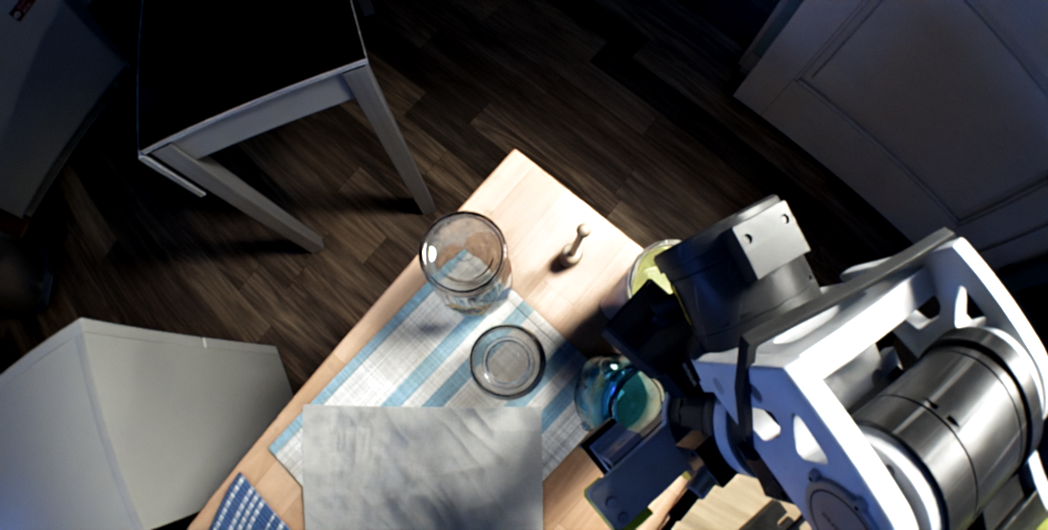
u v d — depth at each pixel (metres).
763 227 0.166
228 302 1.408
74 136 1.475
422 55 1.578
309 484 0.462
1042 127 0.726
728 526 0.448
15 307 1.249
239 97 0.701
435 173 1.490
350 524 0.454
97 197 1.483
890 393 0.117
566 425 0.477
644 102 1.541
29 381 0.610
